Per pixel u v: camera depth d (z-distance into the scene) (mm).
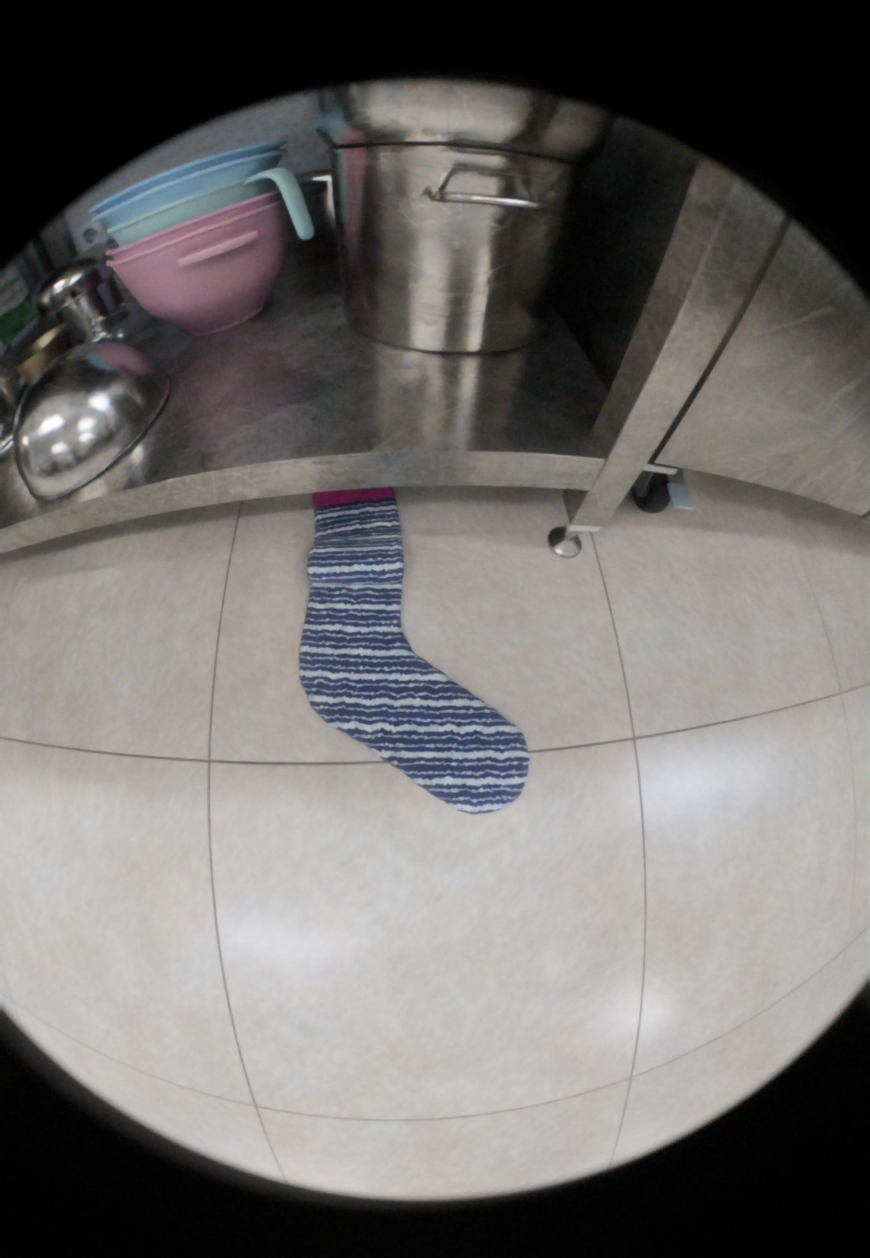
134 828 313
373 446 275
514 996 273
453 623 397
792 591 432
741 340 164
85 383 219
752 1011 232
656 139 102
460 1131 201
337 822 330
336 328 343
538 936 295
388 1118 209
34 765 321
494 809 333
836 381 160
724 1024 233
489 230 200
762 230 77
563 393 309
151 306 270
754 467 282
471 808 330
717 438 258
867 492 270
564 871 317
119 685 363
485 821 334
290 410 291
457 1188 150
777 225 68
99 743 340
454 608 403
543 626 399
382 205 188
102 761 333
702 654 393
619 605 410
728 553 445
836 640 408
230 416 290
